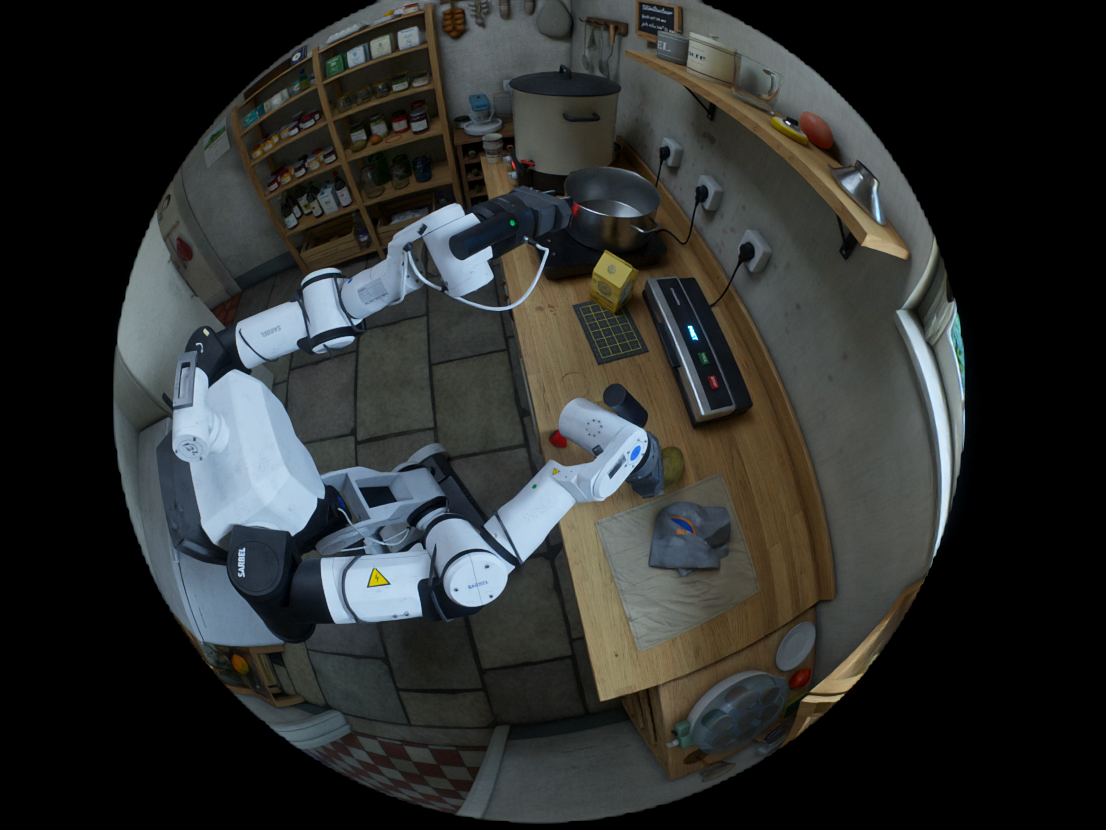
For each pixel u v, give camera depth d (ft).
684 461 2.467
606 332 2.906
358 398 5.923
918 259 0.782
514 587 4.674
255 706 1.674
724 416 2.498
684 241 3.402
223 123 2.396
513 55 4.314
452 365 6.142
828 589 1.807
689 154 2.832
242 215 5.398
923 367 0.958
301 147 4.733
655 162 3.548
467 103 5.209
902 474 1.208
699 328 2.647
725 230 2.768
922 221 0.522
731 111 1.251
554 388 2.720
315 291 1.628
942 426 0.811
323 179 5.731
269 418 1.429
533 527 1.462
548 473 1.561
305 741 1.675
